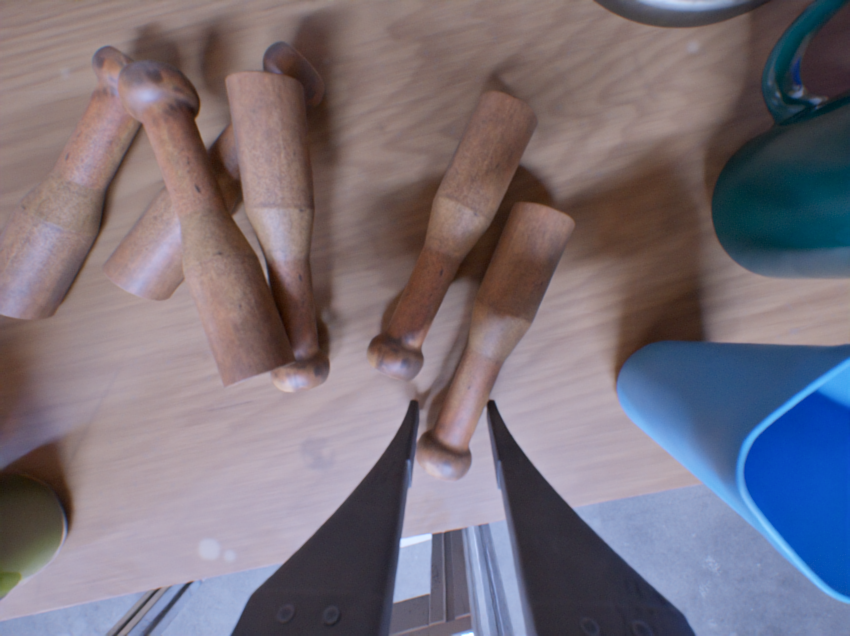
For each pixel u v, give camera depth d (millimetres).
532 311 177
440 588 360
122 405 218
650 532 1125
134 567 225
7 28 206
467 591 346
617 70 193
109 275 181
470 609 327
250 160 157
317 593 103
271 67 173
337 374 211
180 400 216
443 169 201
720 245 197
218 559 222
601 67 194
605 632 92
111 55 175
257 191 160
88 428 220
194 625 1212
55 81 207
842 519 127
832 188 136
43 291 193
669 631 92
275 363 158
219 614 1206
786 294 198
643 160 196
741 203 175
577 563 109
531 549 114
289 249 171
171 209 177
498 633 647
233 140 179
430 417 211
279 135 156
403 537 216
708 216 196
